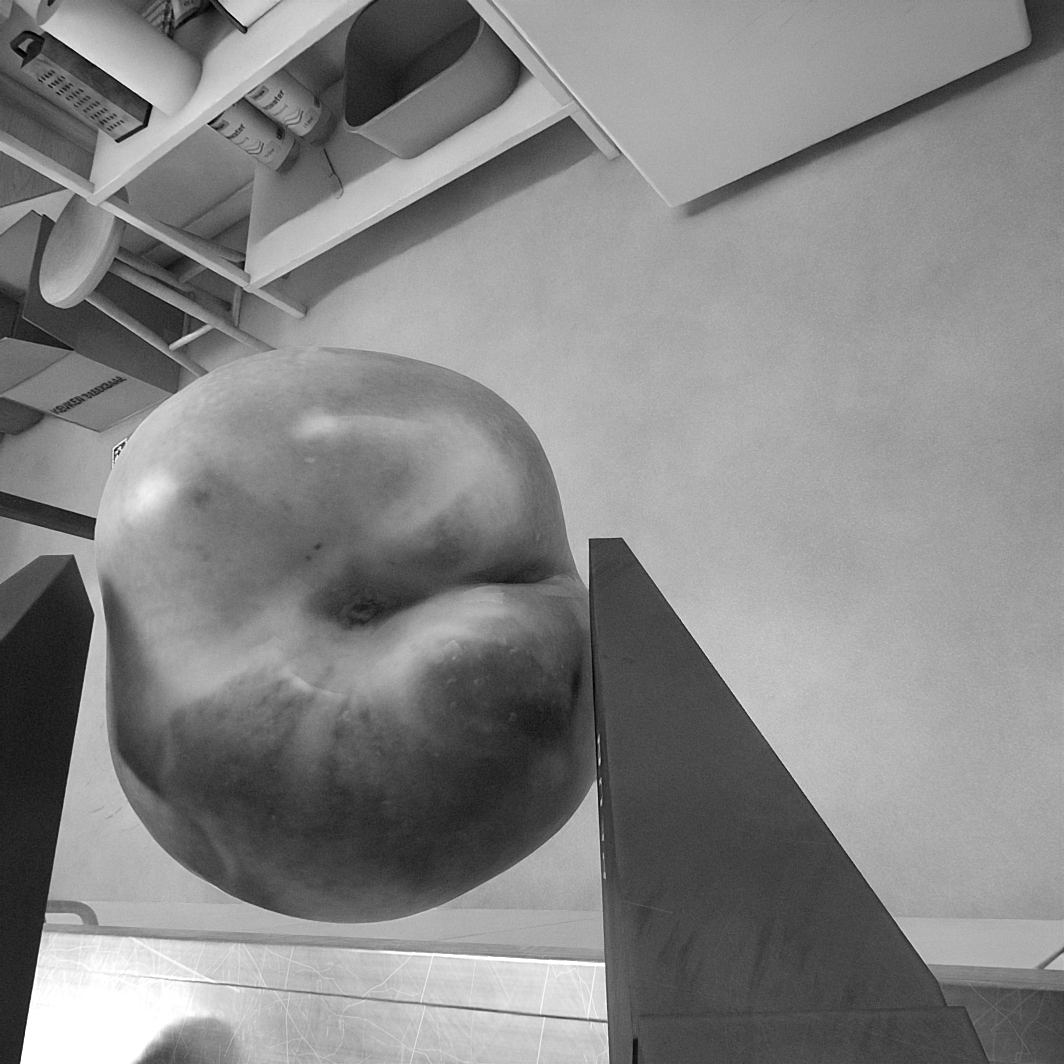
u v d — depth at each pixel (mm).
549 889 1332
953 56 1205
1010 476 1108
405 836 121
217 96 1506
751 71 1221
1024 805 1008
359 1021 342
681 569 1345
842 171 1364
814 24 1153
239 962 384
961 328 1193
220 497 121
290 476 122
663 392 1451
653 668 106
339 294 2057
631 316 1532
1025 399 1122
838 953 74
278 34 1435
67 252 1891
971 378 1168
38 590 125
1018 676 1045
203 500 122
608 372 1529
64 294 1842
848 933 76
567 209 1693
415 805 120
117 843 1997
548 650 128
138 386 2335
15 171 1992
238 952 386
